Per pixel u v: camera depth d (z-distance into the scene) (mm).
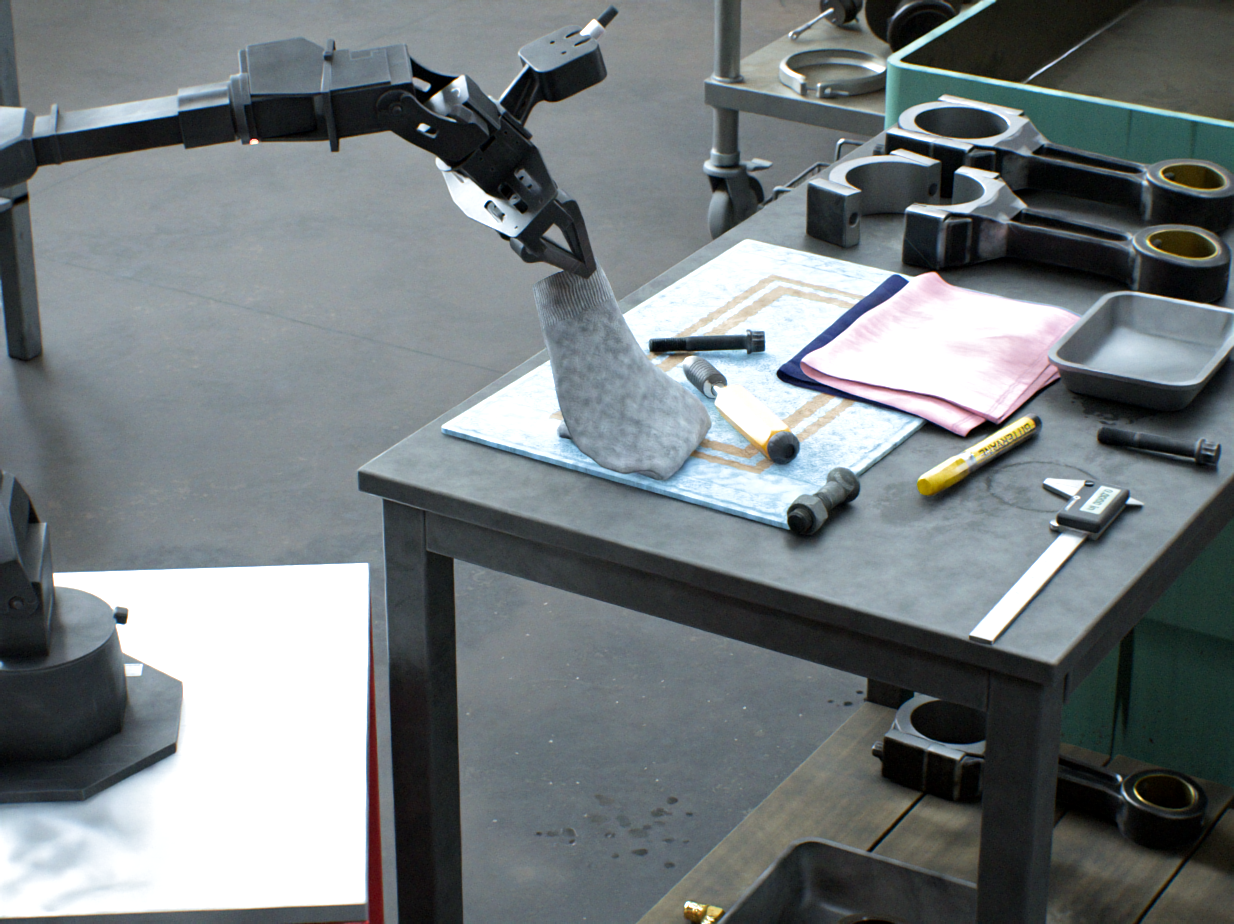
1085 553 1994
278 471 4169
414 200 5131
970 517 2043
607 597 2051
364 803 2035
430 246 4937
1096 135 2767
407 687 2185
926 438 2157
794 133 5439
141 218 5055
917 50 2903
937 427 2174
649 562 2003
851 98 4691
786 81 4741
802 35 4984
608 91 5654
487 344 4570
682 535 2019
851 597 1939
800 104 4694
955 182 2521
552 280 2079
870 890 2647
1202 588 2926
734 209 4890
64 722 2057
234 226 5021
